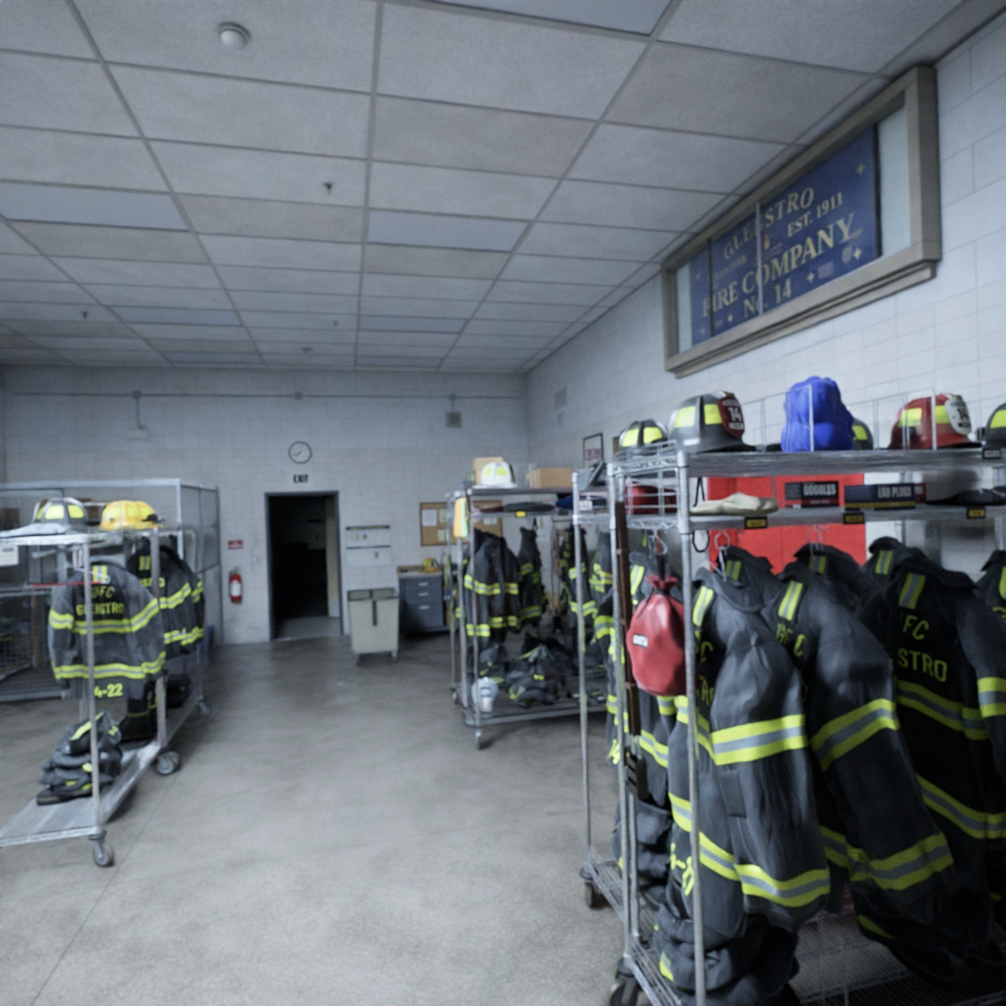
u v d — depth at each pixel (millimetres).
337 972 2527
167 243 4821
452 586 5519
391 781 4285
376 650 7534
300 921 2850
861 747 1771
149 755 4349
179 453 8859
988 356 2881
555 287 6098
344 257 5202
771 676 1729
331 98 3194
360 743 5004
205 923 2859
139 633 4215
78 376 8563
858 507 2090
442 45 2855
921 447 2202
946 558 3117
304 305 6376
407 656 7904
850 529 3984
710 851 1863
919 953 2128
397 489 9579
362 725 5422
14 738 5396
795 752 1671
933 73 3068
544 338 7954
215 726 5526
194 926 2841
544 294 6290
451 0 2611
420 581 8944
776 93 3274
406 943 2682
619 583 2172
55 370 8498
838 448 2164
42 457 8458
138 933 2806
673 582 1888
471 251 5159
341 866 3280
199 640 5644
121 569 4248
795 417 2225
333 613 10965
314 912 2911
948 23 2827
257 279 5624
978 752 1955
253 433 9093
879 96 3255
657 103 3324
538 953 2595
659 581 1899
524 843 3442
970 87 2922
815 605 1967
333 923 2828
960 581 2049
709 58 2998
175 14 2625
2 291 5705
